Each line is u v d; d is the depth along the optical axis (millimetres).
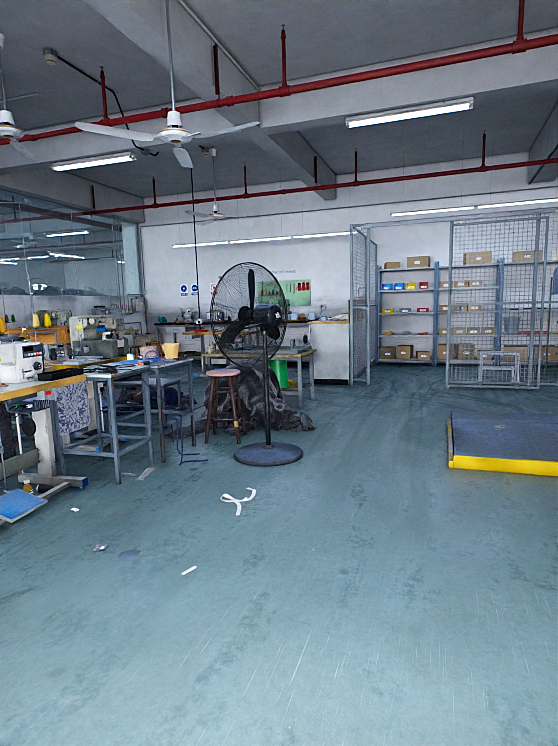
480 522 2552
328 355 6867
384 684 1500
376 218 8834
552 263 8031
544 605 1860
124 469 3555
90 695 1495
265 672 1562
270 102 5212
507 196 8095
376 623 1781
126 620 1842
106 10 3144
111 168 8122
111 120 4587
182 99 5502
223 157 7686
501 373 7465
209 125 5476
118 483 3253
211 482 3239
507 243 8201
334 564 2185
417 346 8945
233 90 4631
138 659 1638
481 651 1628
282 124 5207
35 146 6292
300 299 9523
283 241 9474
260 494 3009
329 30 4207
